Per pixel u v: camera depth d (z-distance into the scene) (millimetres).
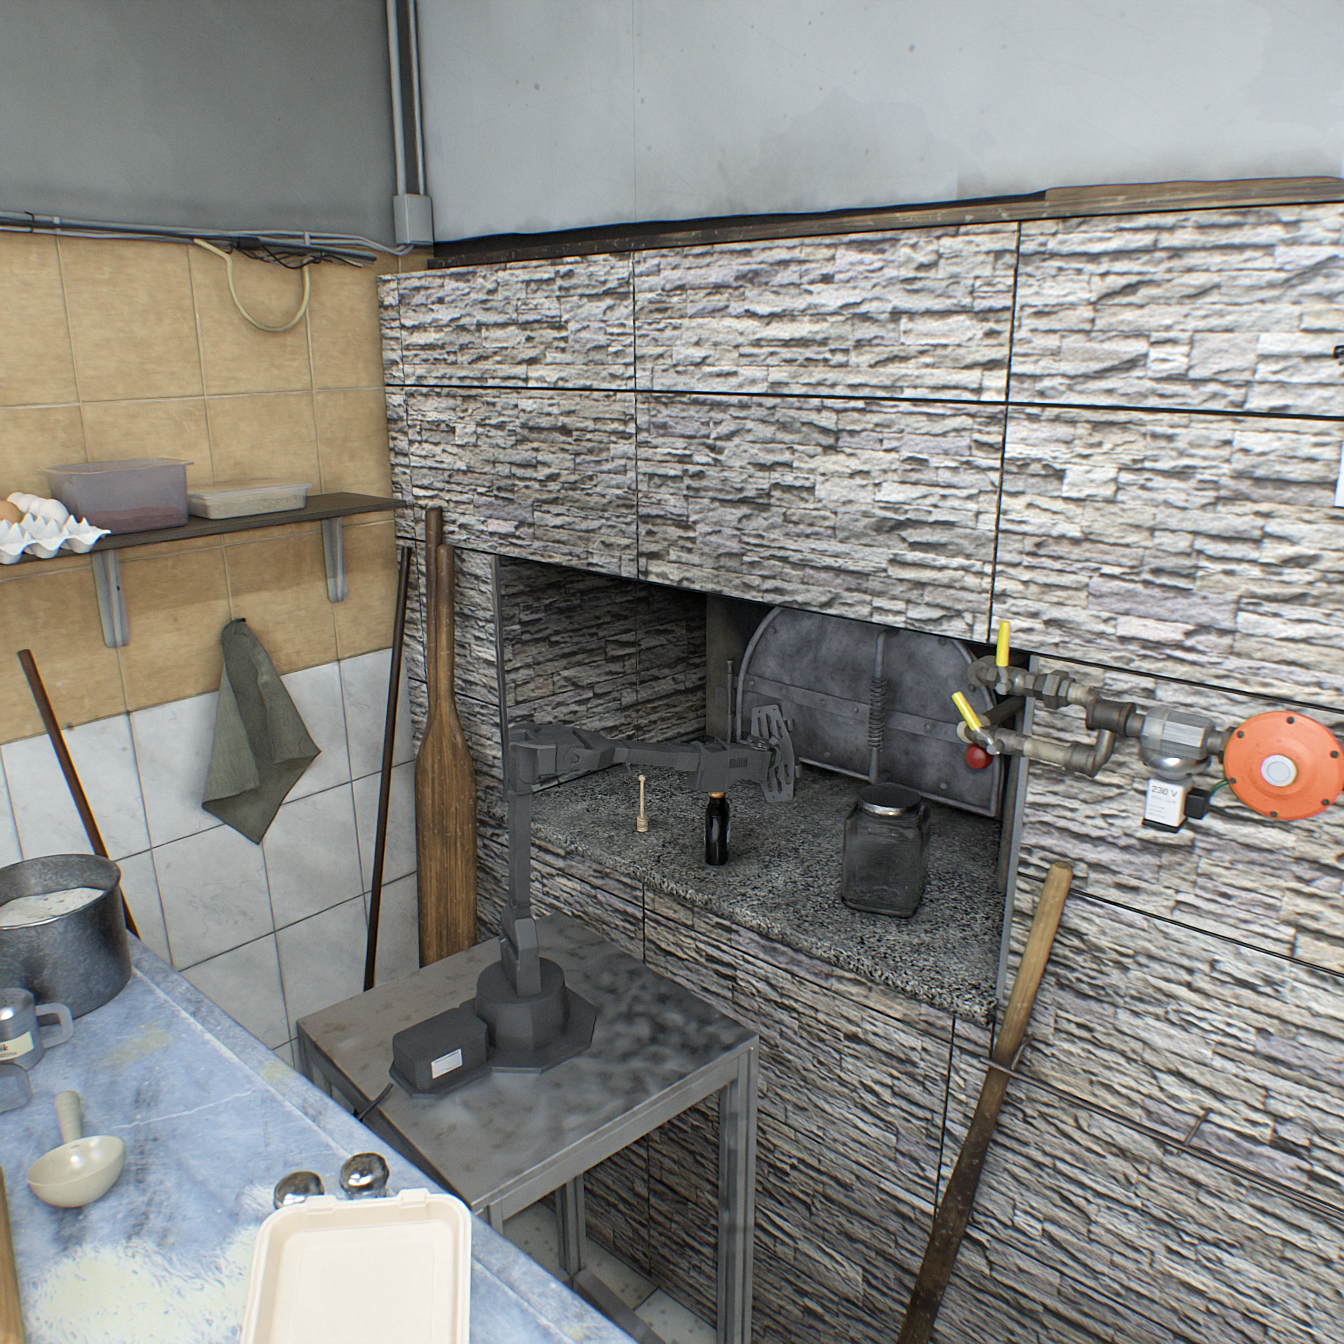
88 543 1446
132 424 1745
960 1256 1617
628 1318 1941
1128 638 1238
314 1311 1000
